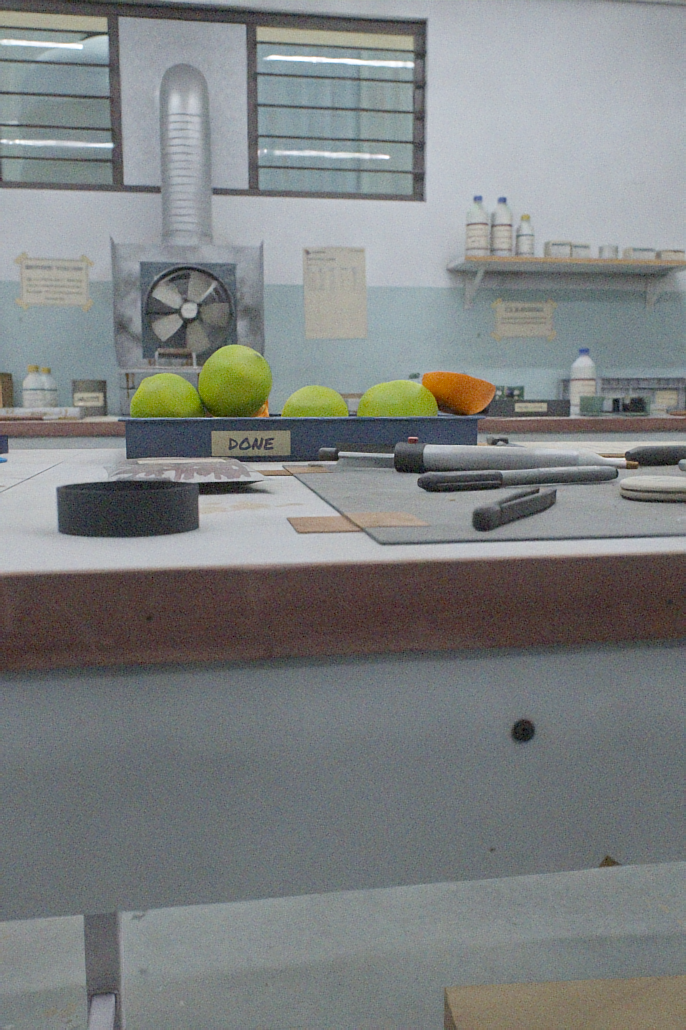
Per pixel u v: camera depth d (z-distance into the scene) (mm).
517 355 3093
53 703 314
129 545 351
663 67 3042
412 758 338
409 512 434
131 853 325
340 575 312
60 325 2845
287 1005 1268
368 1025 1227
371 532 370
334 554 330
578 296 3100
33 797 317
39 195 2785
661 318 3158
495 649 337
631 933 1436
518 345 3089
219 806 328
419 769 339
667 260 2913
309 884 338
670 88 3055
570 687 344
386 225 2965
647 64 3032
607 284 3110
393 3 2877
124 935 1434
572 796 350
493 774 344
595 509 443
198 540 363
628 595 330
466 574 319
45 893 322
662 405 2678
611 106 3031
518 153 3003
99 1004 1012
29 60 2744
